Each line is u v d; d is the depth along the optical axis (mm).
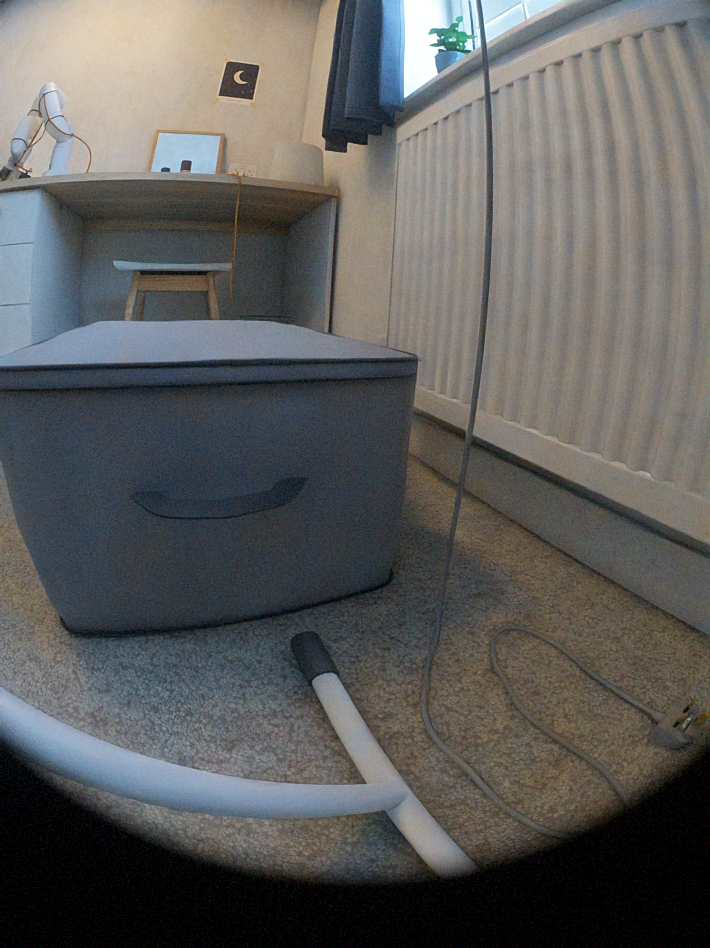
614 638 283
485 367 541
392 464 382
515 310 483
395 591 411
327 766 173
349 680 272
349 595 393
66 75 1131
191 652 277
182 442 281
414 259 702
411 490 690
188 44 1382
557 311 417
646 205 294
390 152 954
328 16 1460
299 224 1641
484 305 328
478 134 512
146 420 264
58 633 237
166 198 1209
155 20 1248
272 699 240
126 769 55
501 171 486
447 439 749
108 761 53
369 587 411
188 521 292
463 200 563
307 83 1712
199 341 397
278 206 1411
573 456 393
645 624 289
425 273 671
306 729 211
